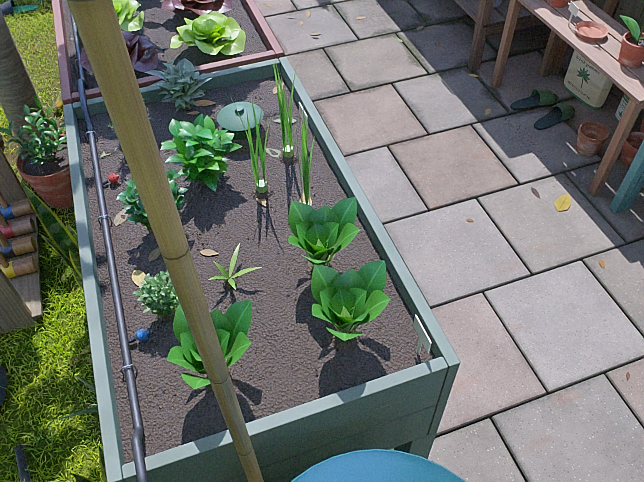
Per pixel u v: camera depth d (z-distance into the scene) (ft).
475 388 5.810
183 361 3.094
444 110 8.648
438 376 3.338
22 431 5.602
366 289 3.381
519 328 6.246
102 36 1.123
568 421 5.573
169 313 3.517
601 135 7.916
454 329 6.249
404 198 7.506
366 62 9.473
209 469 3.190
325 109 8.710
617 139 6.780
